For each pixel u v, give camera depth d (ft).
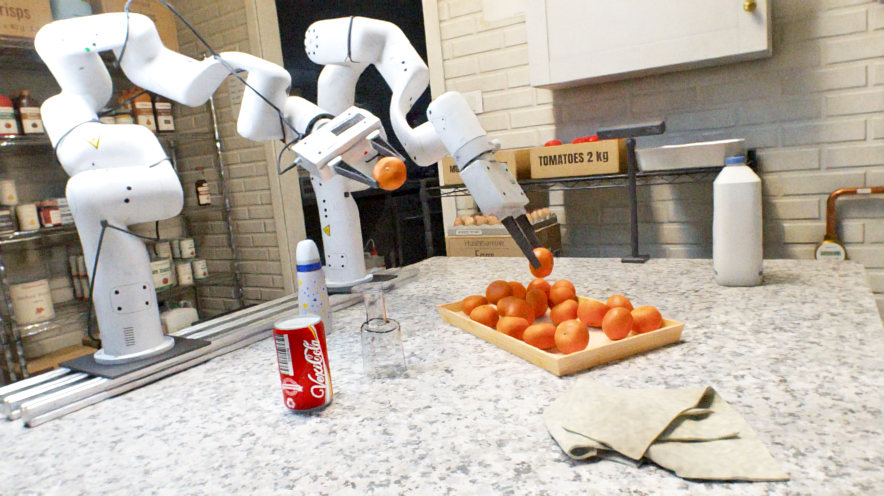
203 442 2.310
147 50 3.409
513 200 3.271
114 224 3.027
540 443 2.043
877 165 5.352
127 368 2.982
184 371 3.228
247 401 2.699
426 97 18.201
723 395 2.270
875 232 5.458
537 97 7.000
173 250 10.186
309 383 2.483
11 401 2.716
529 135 7.148
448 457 2.010
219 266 10.952
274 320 3.800
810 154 5.623
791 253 5.872
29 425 2.620
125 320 3.096
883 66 5.188
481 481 1.839
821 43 5.404
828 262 4.280
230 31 9.604
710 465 1.742
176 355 3.168
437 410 2.401
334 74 4.295
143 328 3.153
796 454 1.803
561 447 2.000
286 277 9.936
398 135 3.679
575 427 1.975
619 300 3.126
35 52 8.273
